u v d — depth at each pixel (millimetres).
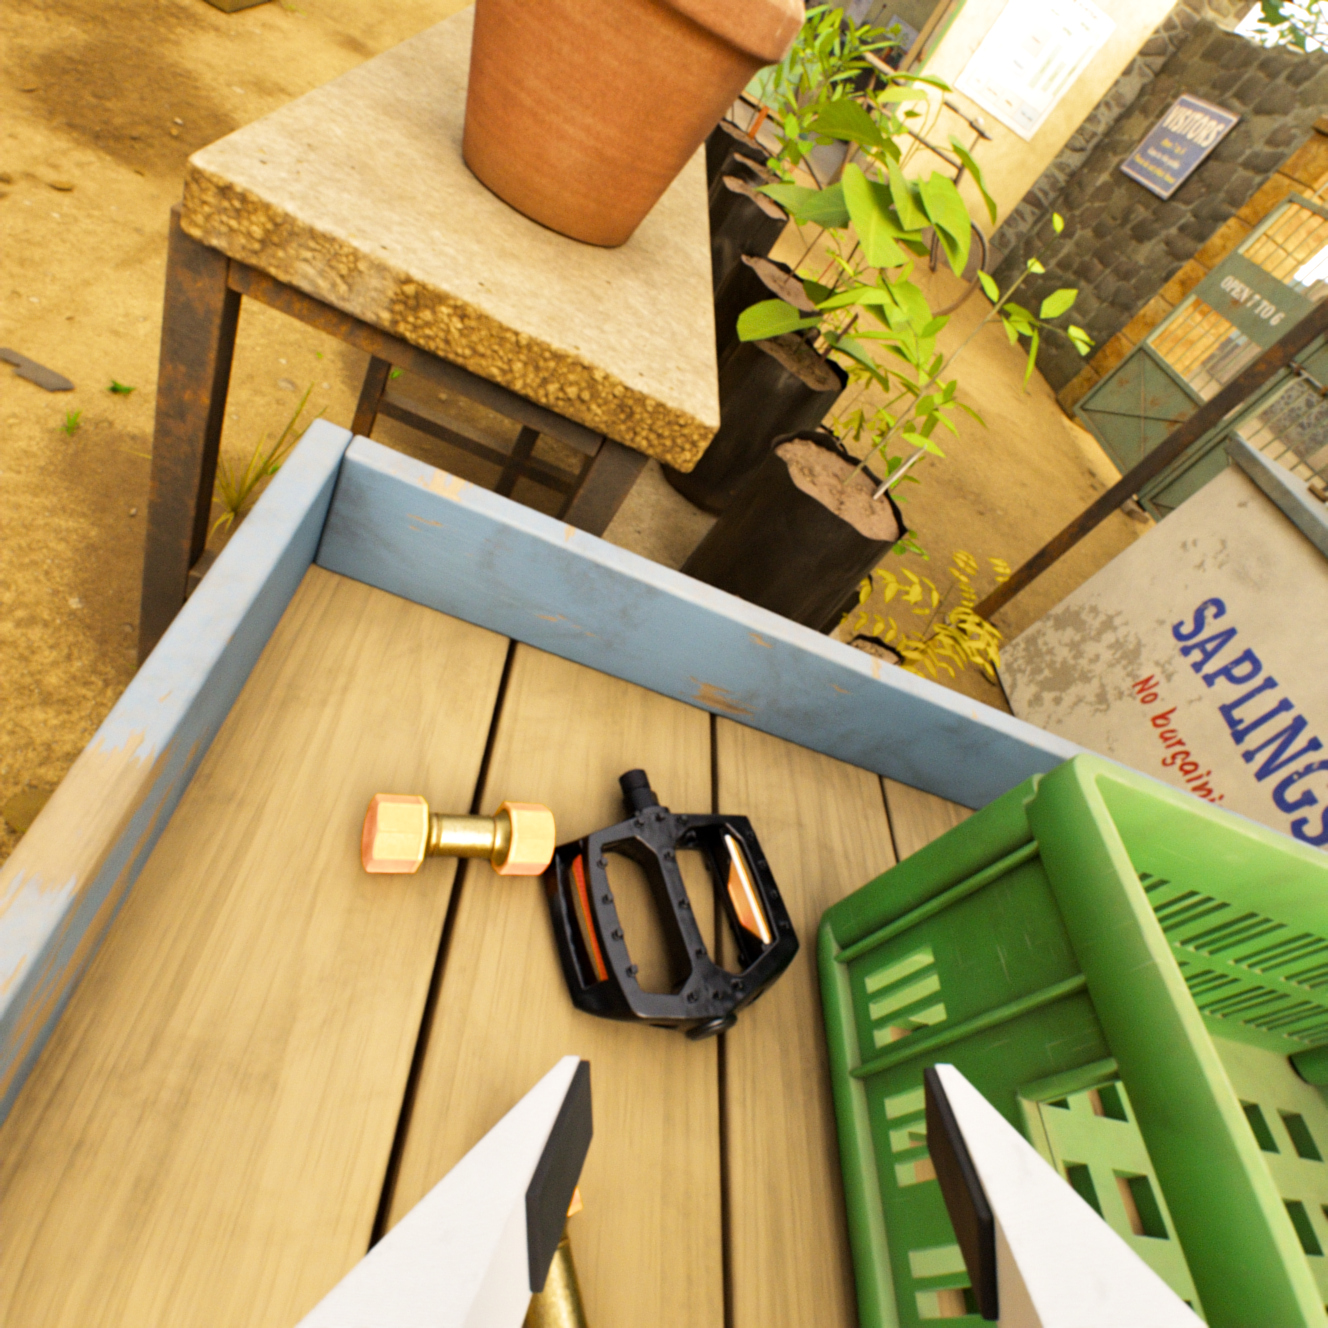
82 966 228
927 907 315
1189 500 1950
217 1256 213
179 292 411
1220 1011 442
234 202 356
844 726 460
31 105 1802
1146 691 1865
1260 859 323
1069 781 276
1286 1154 435
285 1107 241
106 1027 233
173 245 394
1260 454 1846
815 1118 325
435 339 400
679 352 470
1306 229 4350
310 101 443
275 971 264
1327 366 3683
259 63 2576
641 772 374
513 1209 97
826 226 733
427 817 301
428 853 302
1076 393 5274
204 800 288
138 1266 204
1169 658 1842
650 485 857
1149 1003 224
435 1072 268
